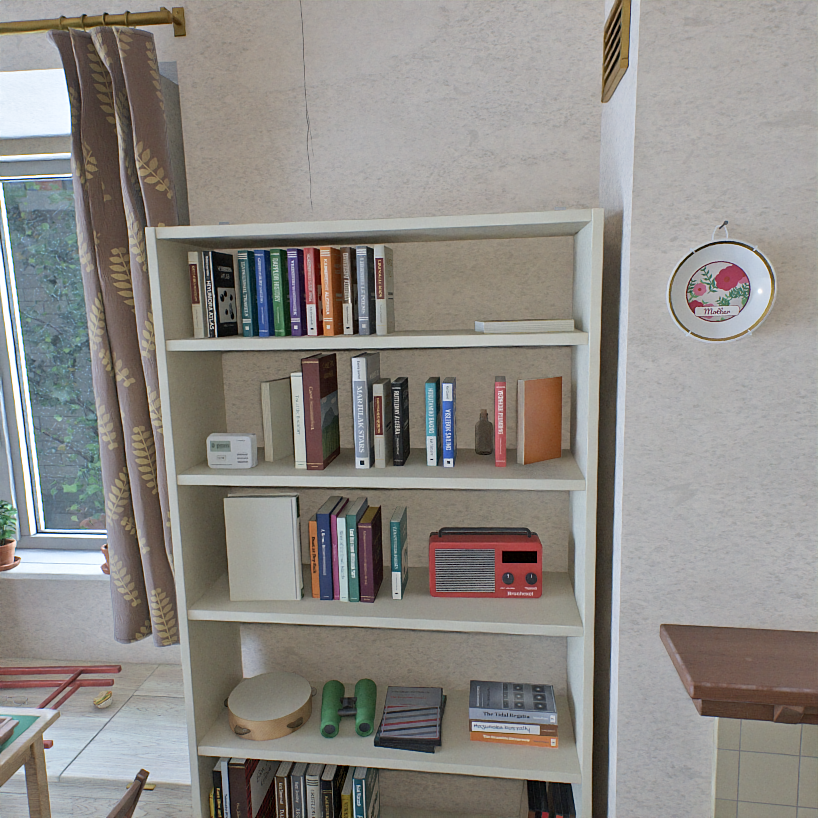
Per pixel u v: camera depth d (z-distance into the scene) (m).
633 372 1.124
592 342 1.181
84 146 1.411
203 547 1.465
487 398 1.517
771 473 1.121
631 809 1.257
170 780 1.801
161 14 1.392
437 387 1.372
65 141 2.120
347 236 1.298
